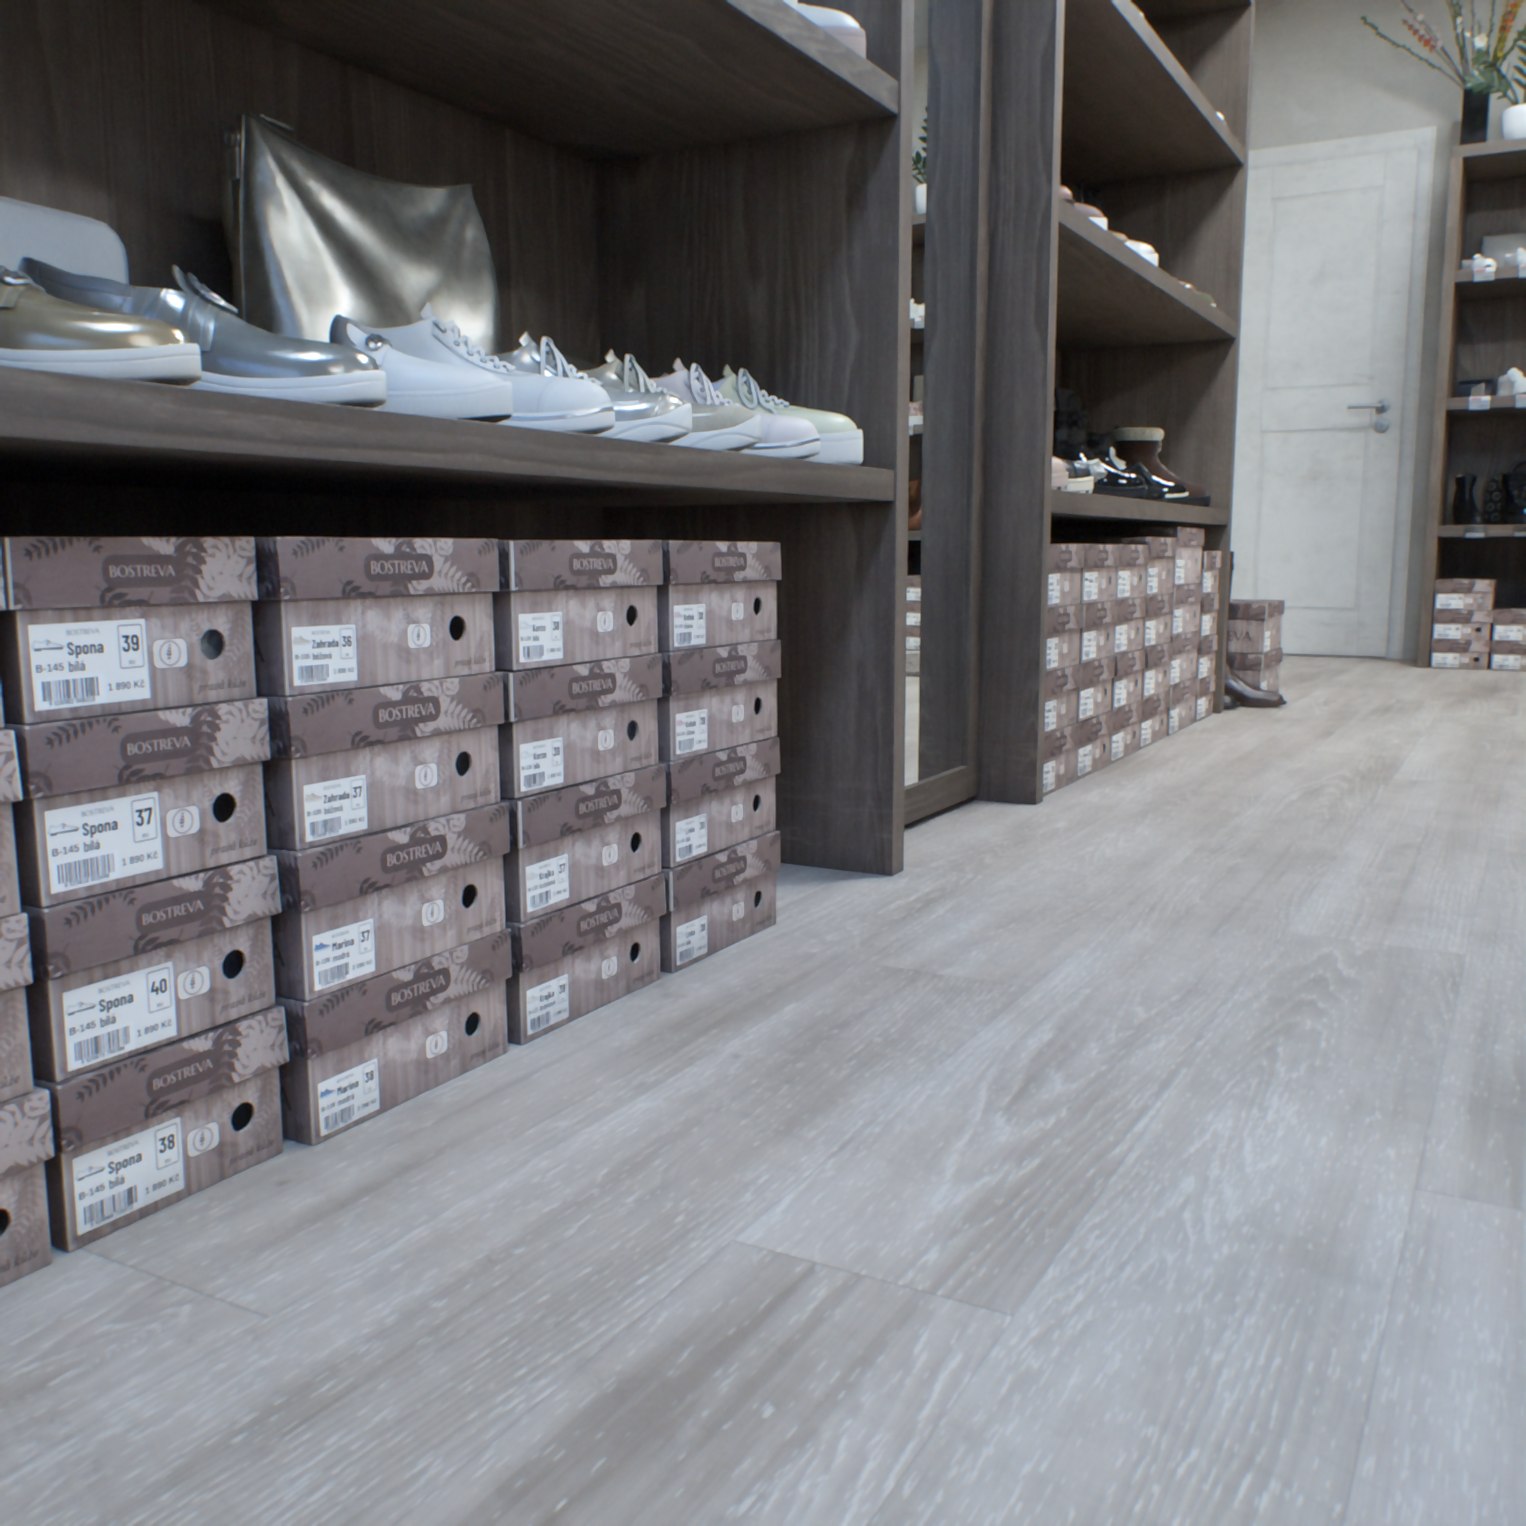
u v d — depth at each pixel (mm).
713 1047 1280
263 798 1017
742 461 1519
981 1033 1315
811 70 1634
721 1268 886
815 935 1651
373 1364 782
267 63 1513
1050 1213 958
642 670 1405
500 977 1245
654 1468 693
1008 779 2508
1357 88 5583
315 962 1054
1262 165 5776
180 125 1425
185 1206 971
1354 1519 655
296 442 982
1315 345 5753
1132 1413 736
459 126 1778
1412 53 5316
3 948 848
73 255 1153
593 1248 911
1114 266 2769
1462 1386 759
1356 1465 694
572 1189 996
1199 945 1605
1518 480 5229
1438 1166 1029
